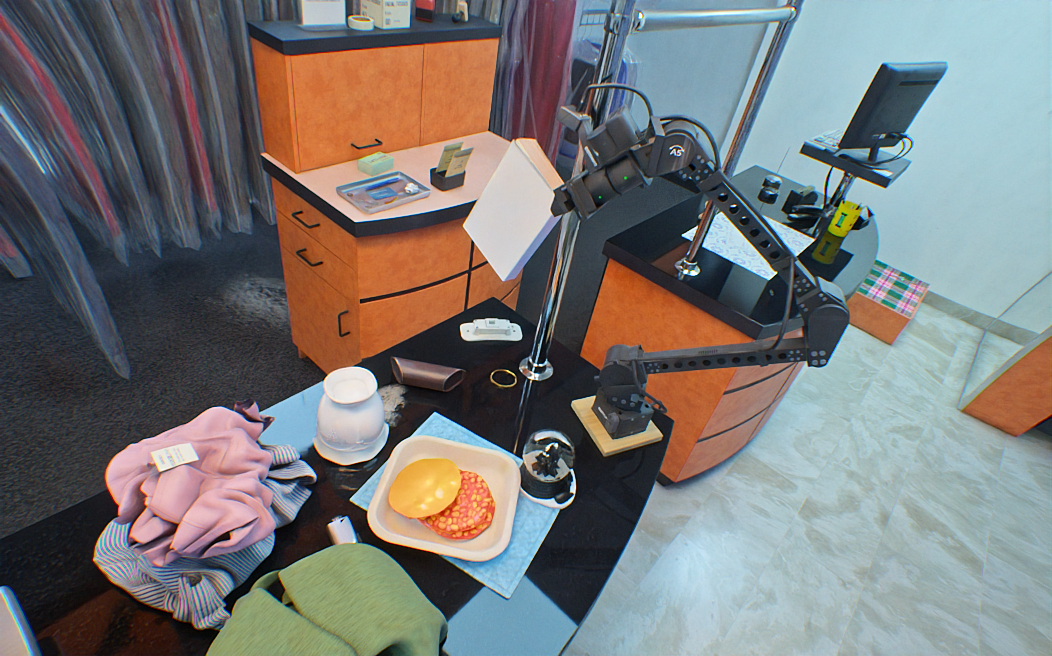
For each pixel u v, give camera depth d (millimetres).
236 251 3047
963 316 3771
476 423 1204
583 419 1245
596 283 3397
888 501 2434
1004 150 3360
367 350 2059
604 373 1140
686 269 1848
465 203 1886
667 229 2069
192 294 2724
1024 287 3540
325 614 761
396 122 2034
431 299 2090
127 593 843
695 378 1940
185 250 2980
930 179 3603
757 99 1507
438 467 1032
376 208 1721
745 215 904
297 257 2083
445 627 841
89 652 792
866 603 2040
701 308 1790
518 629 893
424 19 2019
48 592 840
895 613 2032
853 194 3929
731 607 1944
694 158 858
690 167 894
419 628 760
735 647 1838
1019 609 2161
